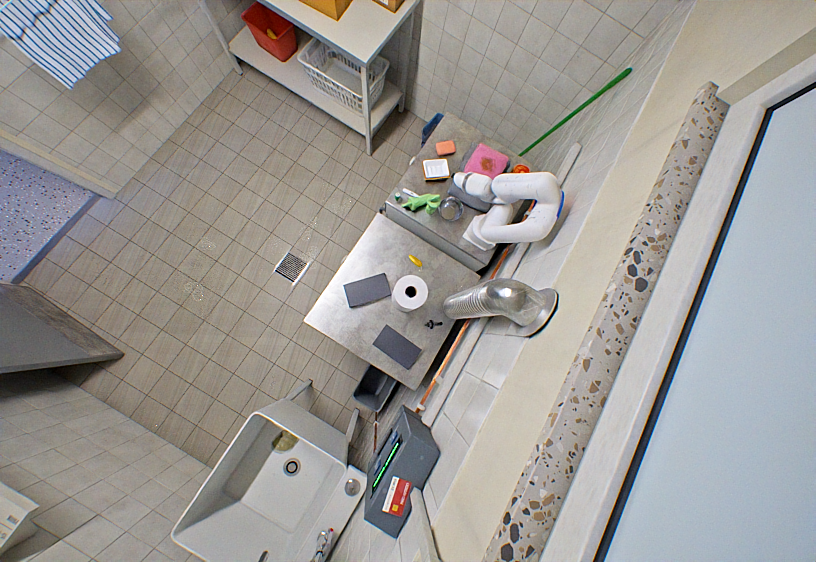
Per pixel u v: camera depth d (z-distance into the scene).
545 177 0.810
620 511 0.367
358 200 2.294
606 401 0.451
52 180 2.066
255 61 2.151
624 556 0.340
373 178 2.339
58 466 1.367
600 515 0.370
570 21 1.367
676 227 0.517
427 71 2.034
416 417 0.980
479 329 1.008
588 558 0.360
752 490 0.278
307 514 1.375
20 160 2.065
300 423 1.325
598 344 0.464
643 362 0.432
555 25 1.412
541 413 0.512
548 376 0.553
